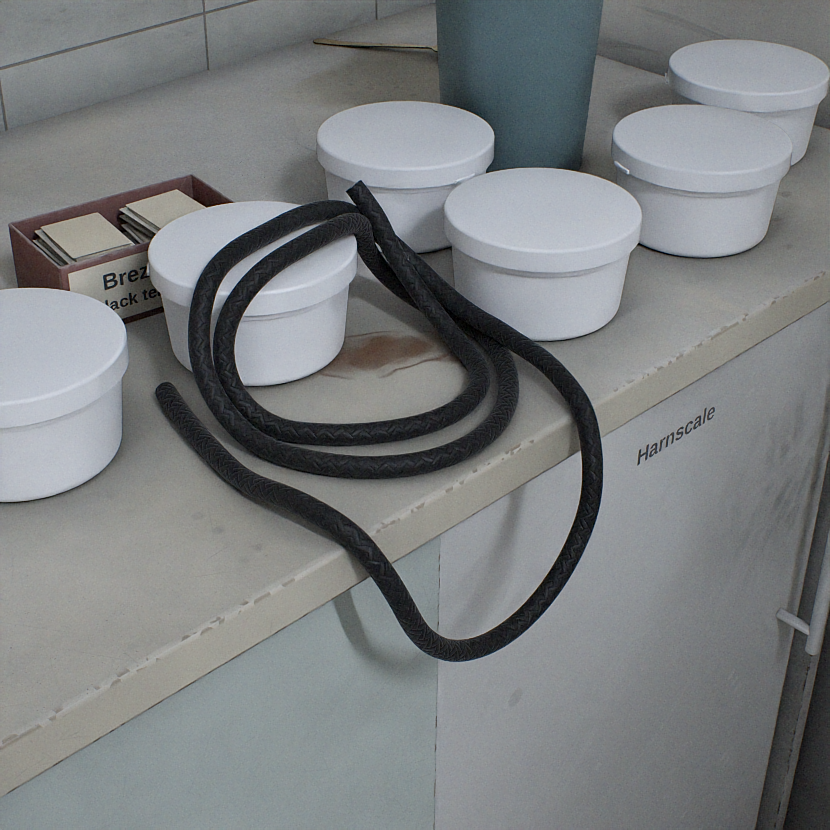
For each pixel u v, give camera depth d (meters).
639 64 1.313
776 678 1.354
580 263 0.844
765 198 0.963
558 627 1.018
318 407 0.822
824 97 1.081
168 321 0.842
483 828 1.060
